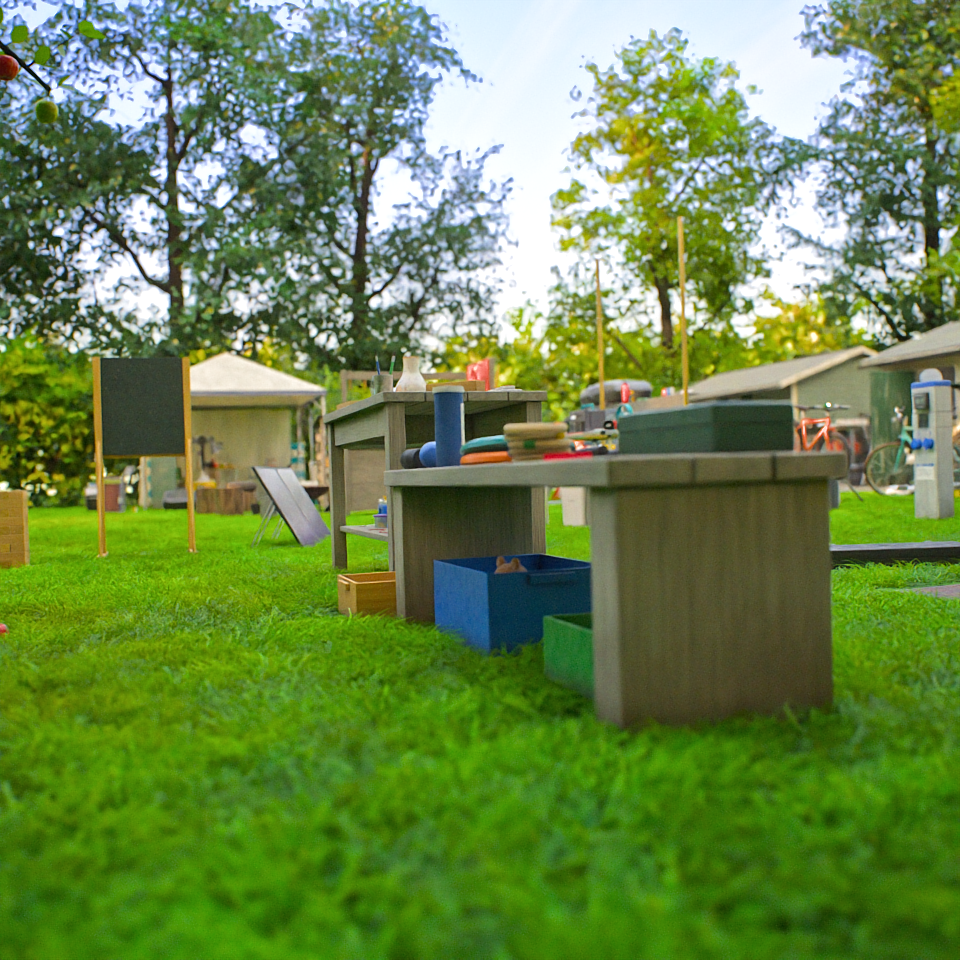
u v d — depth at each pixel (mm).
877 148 25648
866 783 1175
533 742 1483
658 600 1545
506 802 1160
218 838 1097
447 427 2477
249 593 3606
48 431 19155
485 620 2324
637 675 1534
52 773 1375
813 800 1180
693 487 1564
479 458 2181
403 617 2833
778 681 1615
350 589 3022
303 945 854
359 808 1246
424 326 28016
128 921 900
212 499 12444
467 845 1047
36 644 2462
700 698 1569
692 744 1431
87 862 1034
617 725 1534
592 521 1603
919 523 6305
